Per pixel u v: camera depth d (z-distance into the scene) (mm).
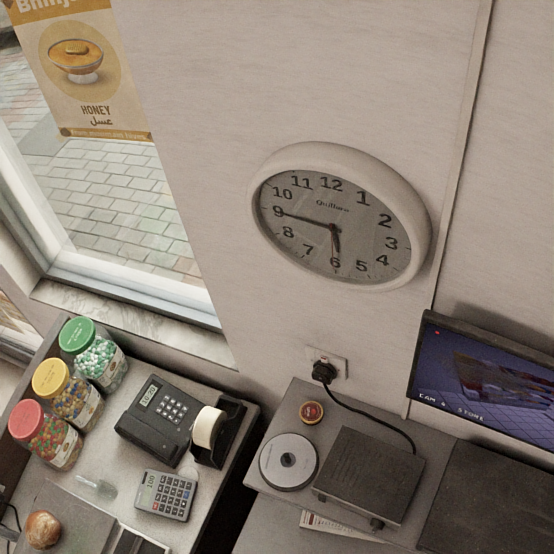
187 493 1351
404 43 407
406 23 383
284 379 1297
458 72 419
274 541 1336
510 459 1122
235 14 416
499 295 719
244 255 865
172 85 538
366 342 988
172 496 1348
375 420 1219
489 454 1126
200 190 734
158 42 470
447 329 736
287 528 1347
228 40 454
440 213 619
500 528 1075
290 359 1180
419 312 836
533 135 456
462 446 1131
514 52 373
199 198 753
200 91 540
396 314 866
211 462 1385
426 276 746
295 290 912
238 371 1364
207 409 1302
